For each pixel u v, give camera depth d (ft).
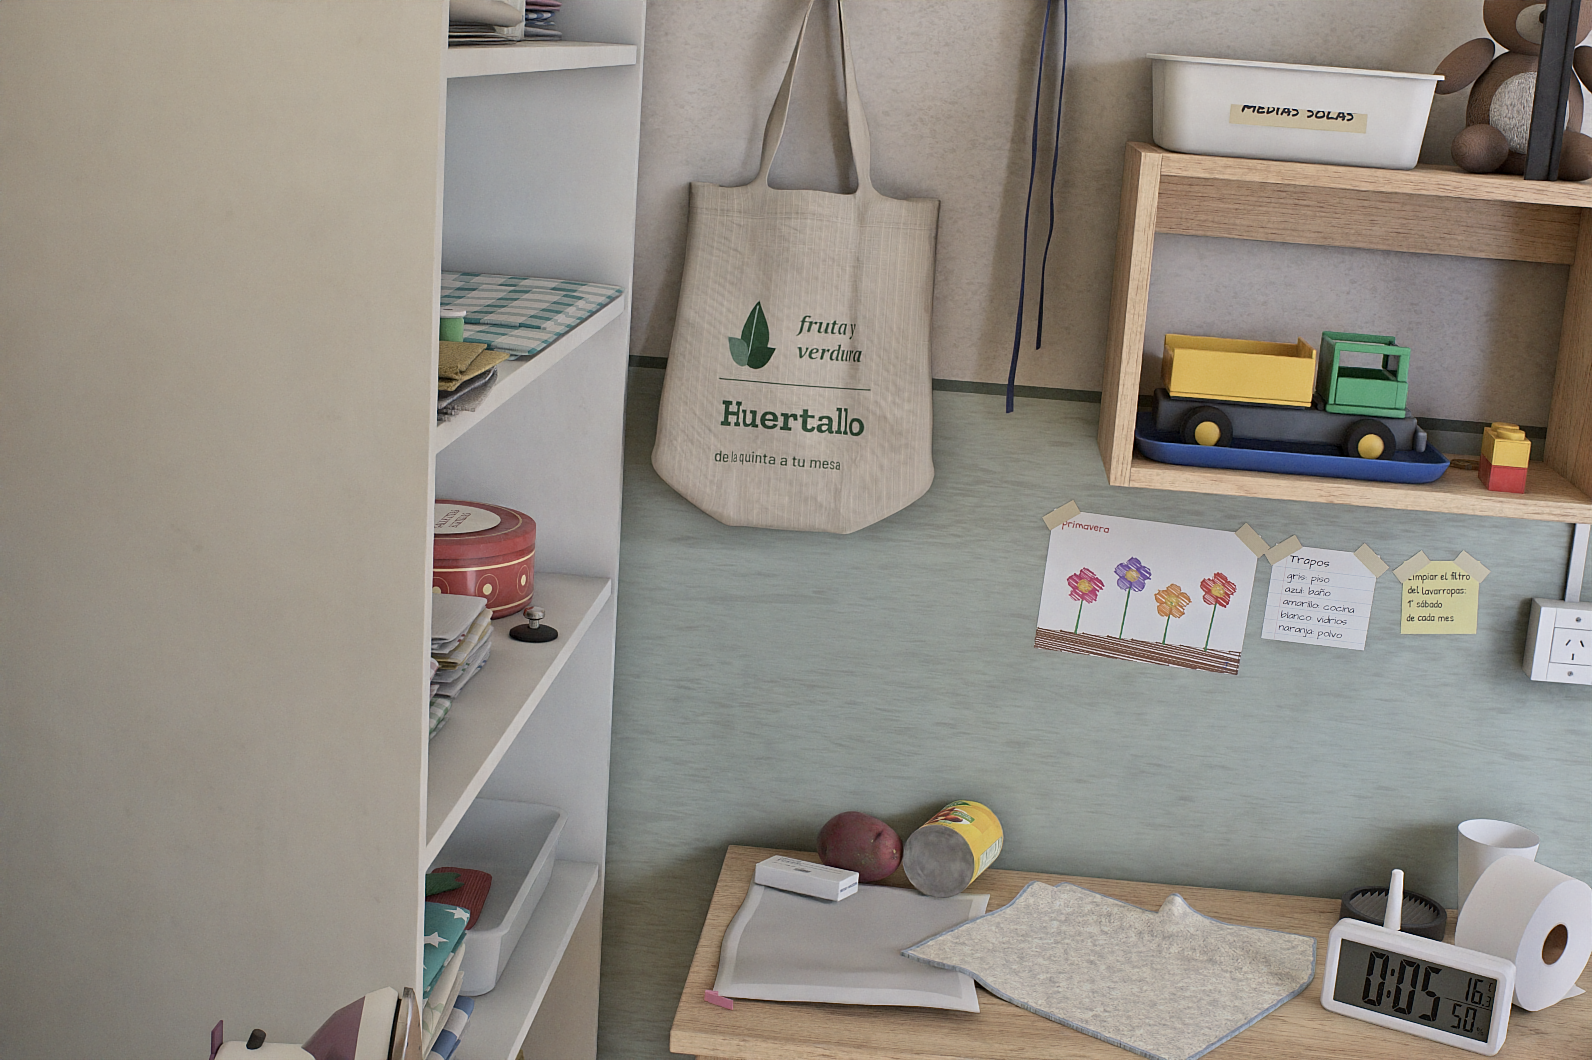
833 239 6.760
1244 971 6.599
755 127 6.902
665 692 7.356
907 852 7.057
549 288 6.586
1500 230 6.730
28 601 4.568
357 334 4.377
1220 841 7.310
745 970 6.427
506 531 6.565
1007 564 7.156
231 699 4.579
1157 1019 6.260
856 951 6.627
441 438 4.571
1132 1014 6.283
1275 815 7.273
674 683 7.346
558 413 7.013
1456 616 7.066
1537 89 6.083
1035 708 7.259
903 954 6.585
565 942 6.777
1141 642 7.175
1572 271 6.748
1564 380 6.745
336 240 4.337
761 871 7.047
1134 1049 6.067
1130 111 6.793
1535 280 6.804
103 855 4.687
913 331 6.809
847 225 6.773
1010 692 7.254
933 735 7.311
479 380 4.902
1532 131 6.110
